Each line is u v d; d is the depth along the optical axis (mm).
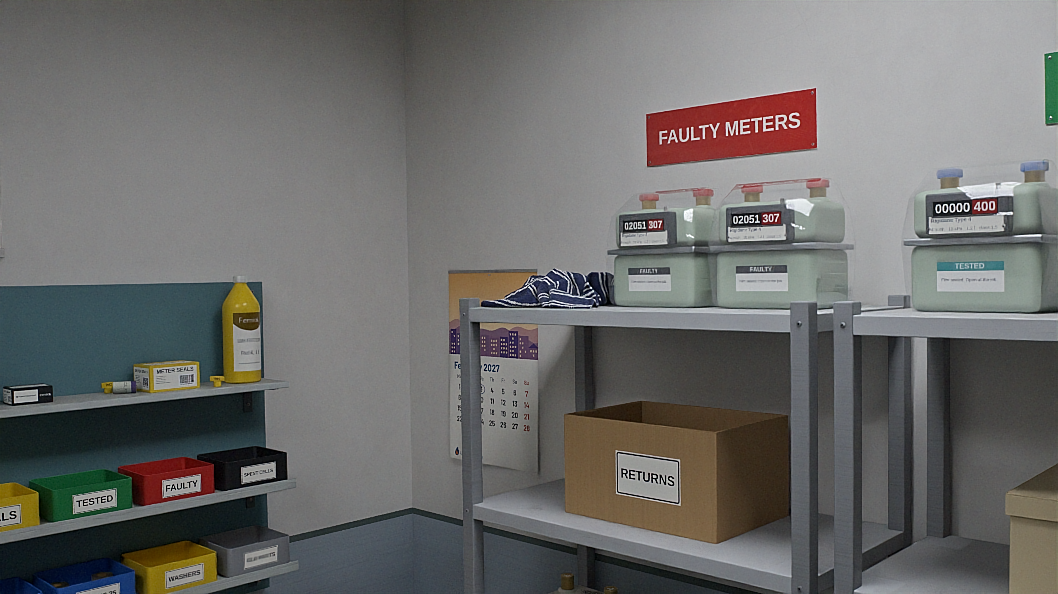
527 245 2443
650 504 1776
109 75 2147
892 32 1771
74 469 2060
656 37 2147
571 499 1913
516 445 2479
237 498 2162
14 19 1998
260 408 2391
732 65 2013
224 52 2354
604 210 2265
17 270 2008
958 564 1531
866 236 1819
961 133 1690
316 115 2550
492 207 2529
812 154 1892
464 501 2016
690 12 2082
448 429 2675
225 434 2322
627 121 2210
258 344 2269
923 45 1732
